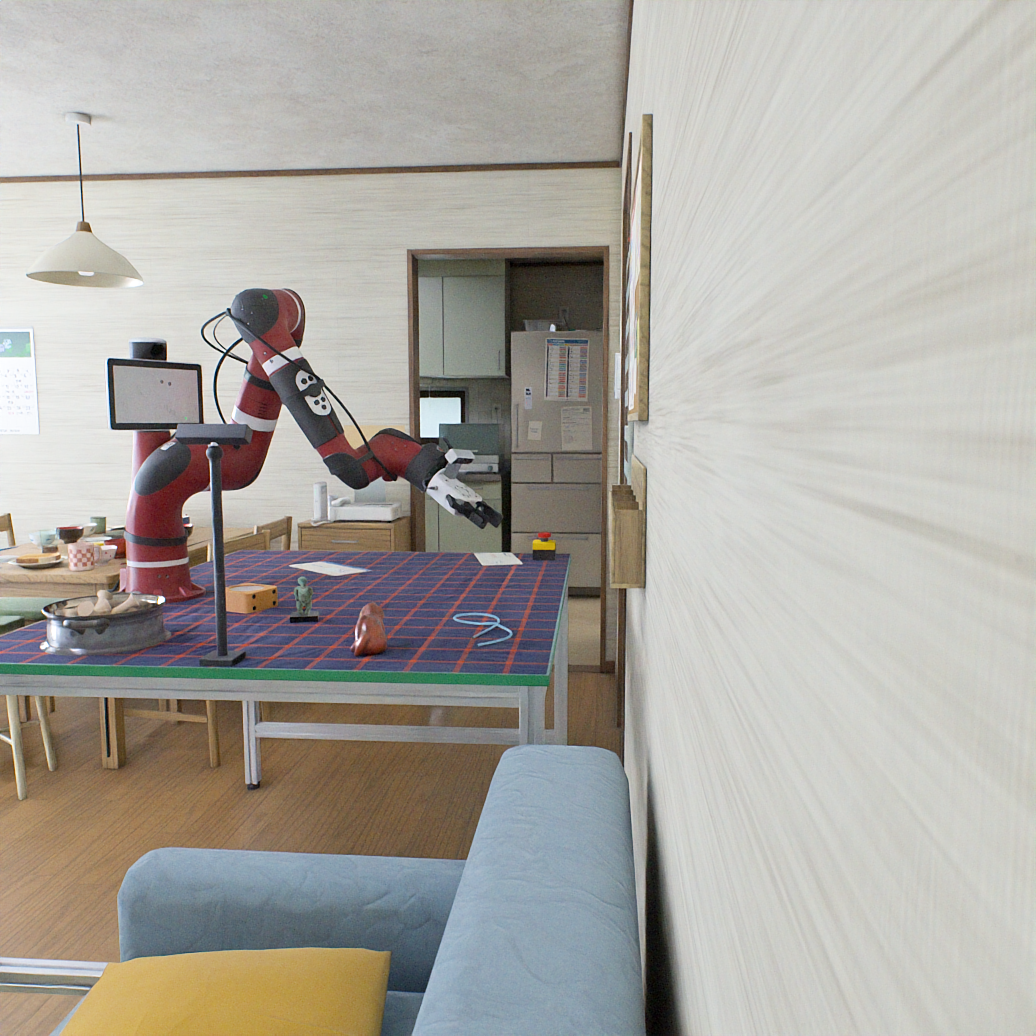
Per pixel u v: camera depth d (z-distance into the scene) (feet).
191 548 11.837
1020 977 0.487
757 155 1.358
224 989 3.492
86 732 11.378
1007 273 0.510
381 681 4.846
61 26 8.729
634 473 5.987
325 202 13.663
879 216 0.749
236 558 8.879
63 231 14.085
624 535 4.733
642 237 4.511
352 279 13.754
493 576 7.831
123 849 8.259
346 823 8.786
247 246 13.846
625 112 10.869
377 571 8.098
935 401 0.618
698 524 2.147
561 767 3.975
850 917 0.817
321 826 8.721
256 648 5.338
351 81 10.120
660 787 3.430
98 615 5.190
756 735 1.318
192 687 5.005
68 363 14.315
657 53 4.116
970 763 0.554
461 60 9.534
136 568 6.718
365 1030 3.456
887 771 0.715
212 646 5.386
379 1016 3.618
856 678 0.804
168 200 13.880
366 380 13.906
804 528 1.016
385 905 4.227
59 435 14.461
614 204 13.278
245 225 13.813
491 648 5.334
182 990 3.480
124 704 12.506
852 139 0.834
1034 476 0.475
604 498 13.740
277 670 4.887
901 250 0.693
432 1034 2.287
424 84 10.209
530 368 19.618
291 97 10.618
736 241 1.567
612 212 13.293
